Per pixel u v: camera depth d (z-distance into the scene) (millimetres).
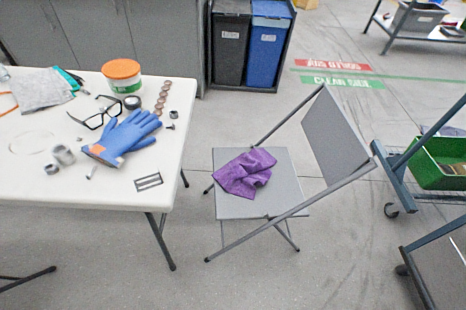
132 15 1585
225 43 1902
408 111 2189
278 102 2153
